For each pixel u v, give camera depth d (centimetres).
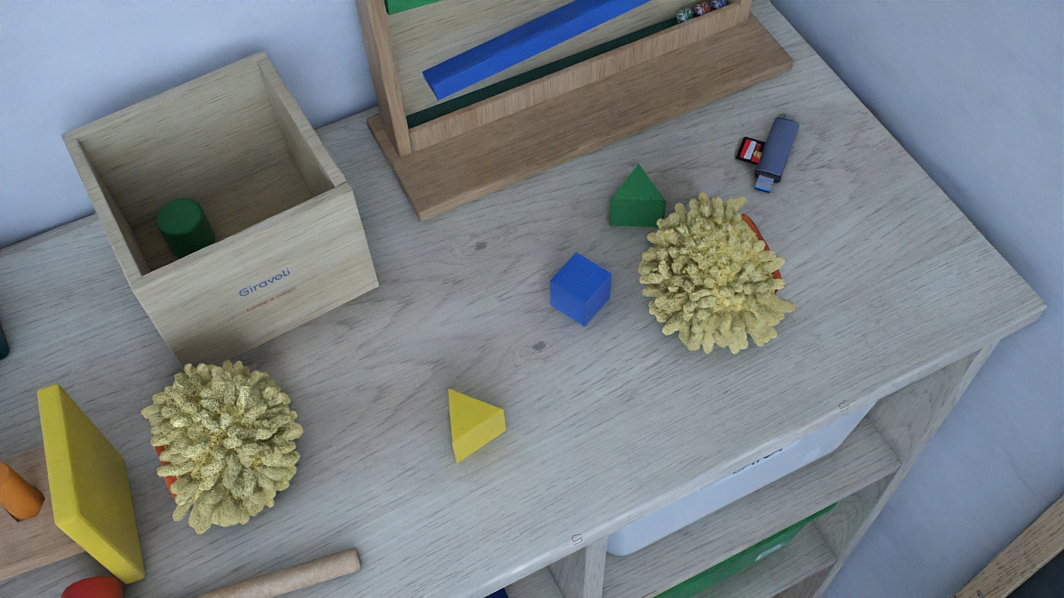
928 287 76.1
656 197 77.0
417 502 68.6
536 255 78.7
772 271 68.0
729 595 121.0
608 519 67.6
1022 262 79.5
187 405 63.5
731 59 87.2
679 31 86.3
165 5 72.4
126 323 76.7
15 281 79.0
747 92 86.8
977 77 75.9
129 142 73.8
